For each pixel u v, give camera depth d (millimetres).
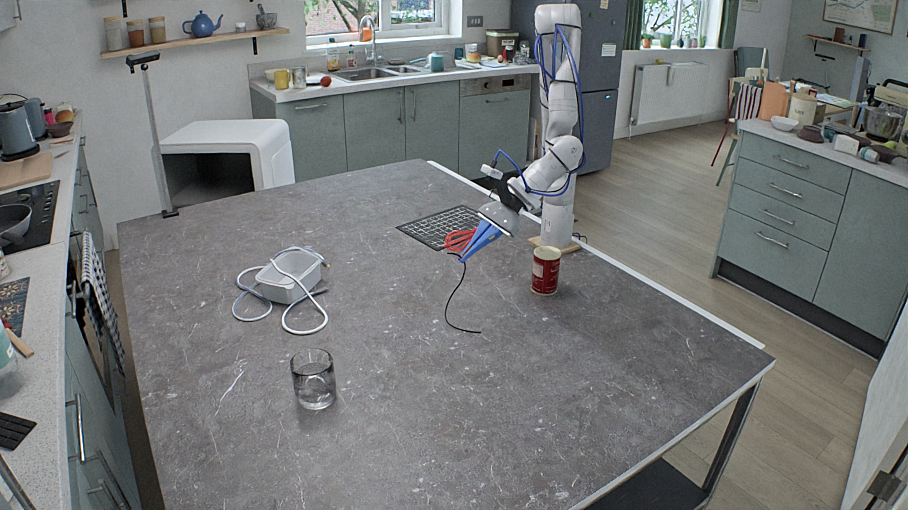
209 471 916
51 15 2477
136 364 1169
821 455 1779
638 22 4758
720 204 3958
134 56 1624
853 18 5848
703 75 5688
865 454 1549
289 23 3290
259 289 1480
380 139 3338
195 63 3064
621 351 1259
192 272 1553
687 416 1061
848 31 5970
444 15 4056
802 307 2571
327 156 3186
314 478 922
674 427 1035
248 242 1730
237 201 2033
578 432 1033
